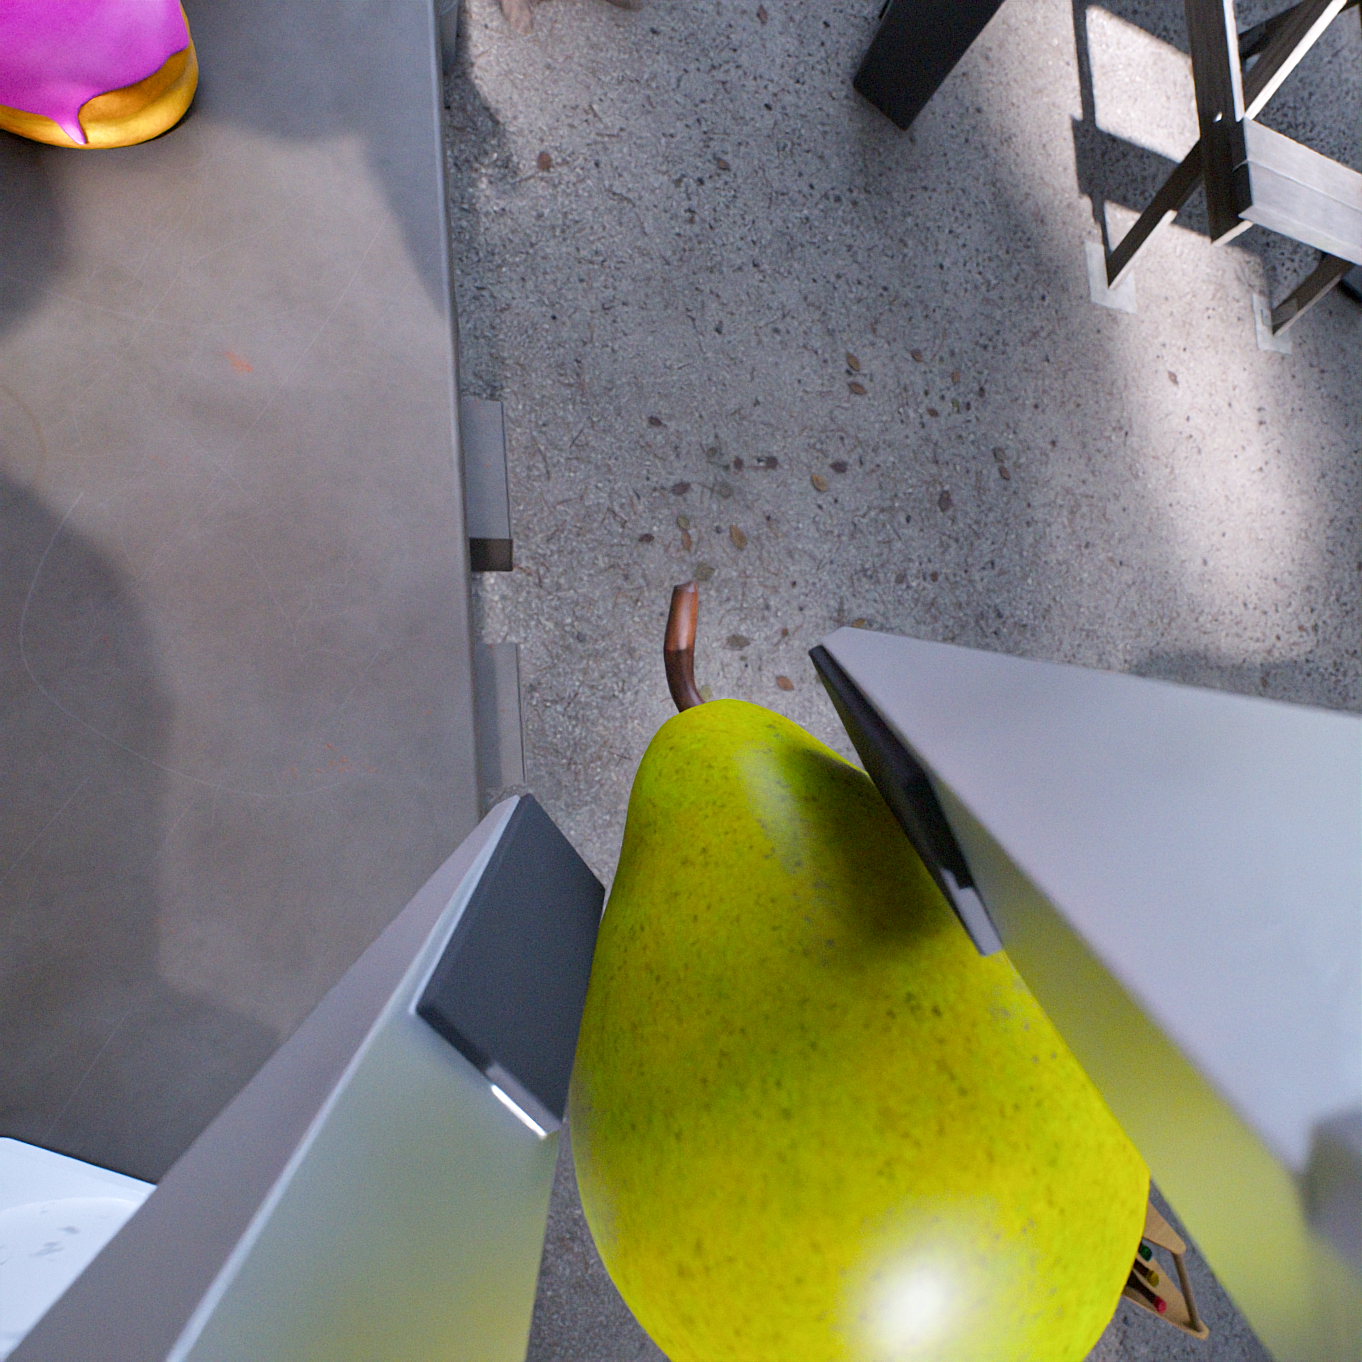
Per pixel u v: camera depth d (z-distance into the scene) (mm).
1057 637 1727
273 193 253
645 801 72
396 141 272
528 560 1200
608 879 1218
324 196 260
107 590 225
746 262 1430
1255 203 1466
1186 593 1967
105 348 229
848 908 54
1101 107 1965
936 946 52
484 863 62
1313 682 2208
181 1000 225
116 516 227
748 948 54
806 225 1501
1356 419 2447
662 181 1362
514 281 1225
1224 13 1546
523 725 556
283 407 249
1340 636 2297
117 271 232
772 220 1461
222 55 249
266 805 238
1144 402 1950
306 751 245
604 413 1277
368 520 258
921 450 1592
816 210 1515
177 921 226
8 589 214
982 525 1655
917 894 55
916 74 1505
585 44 1315
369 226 266
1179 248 2074
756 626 1378
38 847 213
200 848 230
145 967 222
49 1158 206
